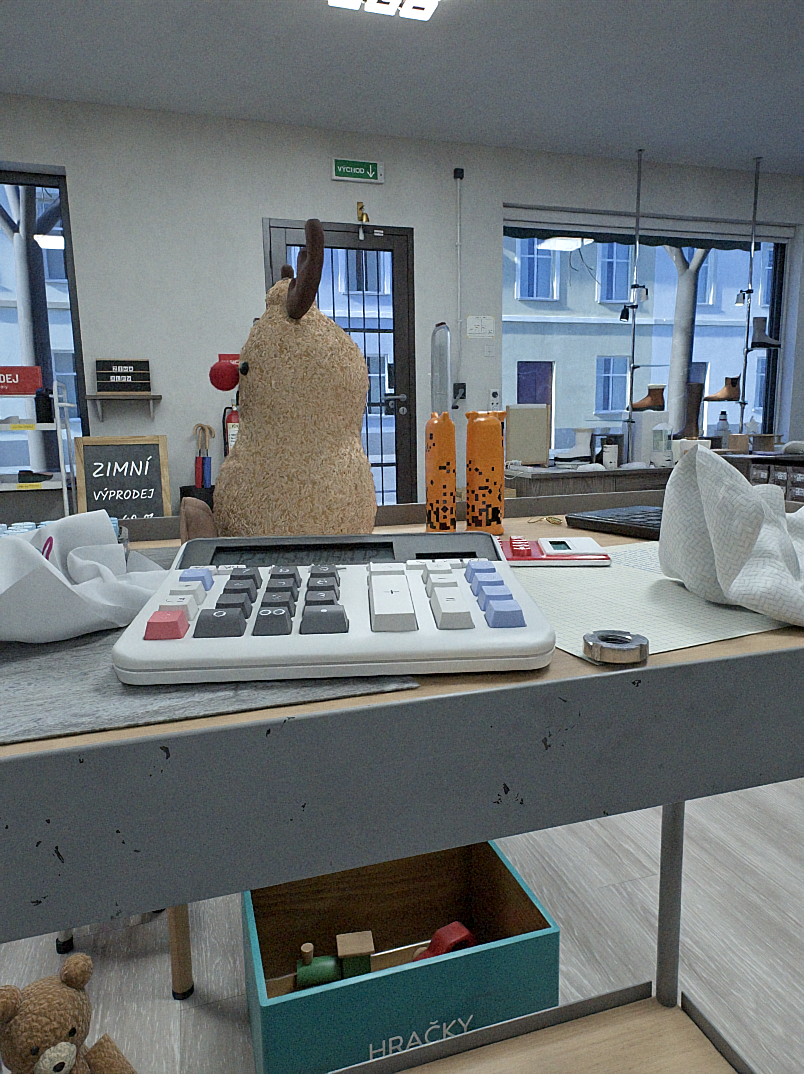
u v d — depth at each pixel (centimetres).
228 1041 108.5
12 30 344.6
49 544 39.7
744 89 419.3
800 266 587.3
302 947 113.4
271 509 48.3
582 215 532.2
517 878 109.4
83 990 92.4
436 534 41.9
